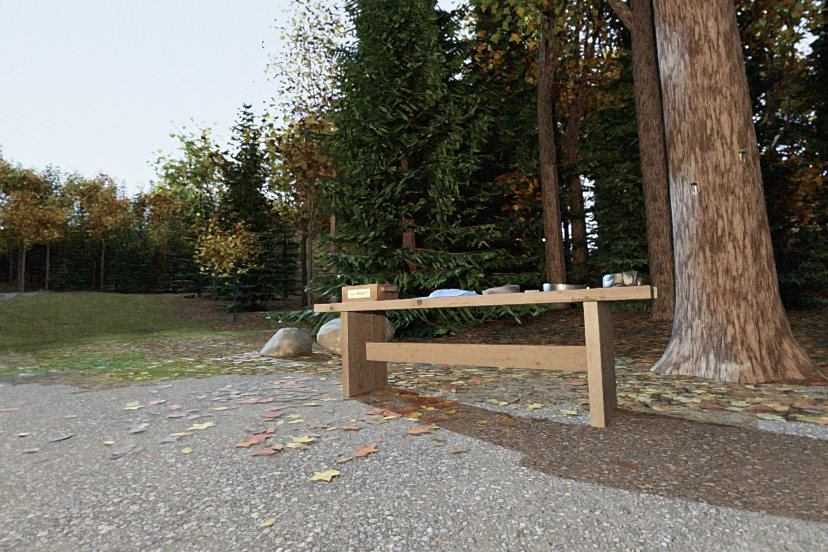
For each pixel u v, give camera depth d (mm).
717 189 2065
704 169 2108
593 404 1274
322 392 1991
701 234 2110
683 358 2133
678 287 2258
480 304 1494
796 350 1889
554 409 1507
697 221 2128
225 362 3452
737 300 1977
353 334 1930
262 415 1560
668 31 2286
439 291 1768
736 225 2006
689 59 2170
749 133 2054
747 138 2043
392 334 3970
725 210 2038
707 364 2014
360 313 1983
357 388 1925
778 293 1980
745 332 1931
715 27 2099
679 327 2212
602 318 1347
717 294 2040
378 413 1549
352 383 1900
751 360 1875
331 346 3864
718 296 2037
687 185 2183
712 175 2083
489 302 1474
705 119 2111
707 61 2113
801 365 1854
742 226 1995
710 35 2108
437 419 1426
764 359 1877
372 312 2060
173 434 1325
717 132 2074
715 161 2076
